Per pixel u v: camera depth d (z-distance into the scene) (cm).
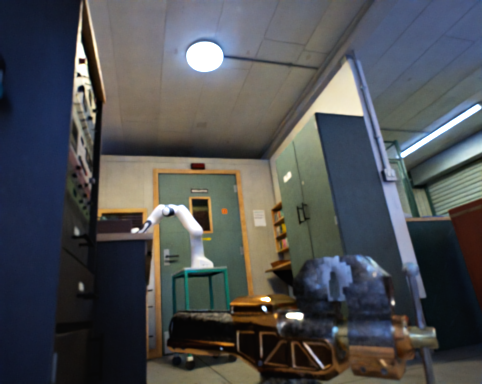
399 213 224.8
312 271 122.4
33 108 82.9
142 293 132.1
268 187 422.7
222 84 319.8
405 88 356.5
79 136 107.6
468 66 331.0
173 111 354.1
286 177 283.1
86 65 120.7
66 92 87.0
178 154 451.4
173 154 449.9
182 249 364.6
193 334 150.3
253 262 381.9
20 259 70.4
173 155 452.7
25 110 82.2
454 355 186.4
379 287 107.6
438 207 569.0
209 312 154.2
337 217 209.8
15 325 66.1
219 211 392.6
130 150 426.3
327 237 219.7
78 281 93.0
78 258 104.0
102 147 411.1
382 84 345.4
